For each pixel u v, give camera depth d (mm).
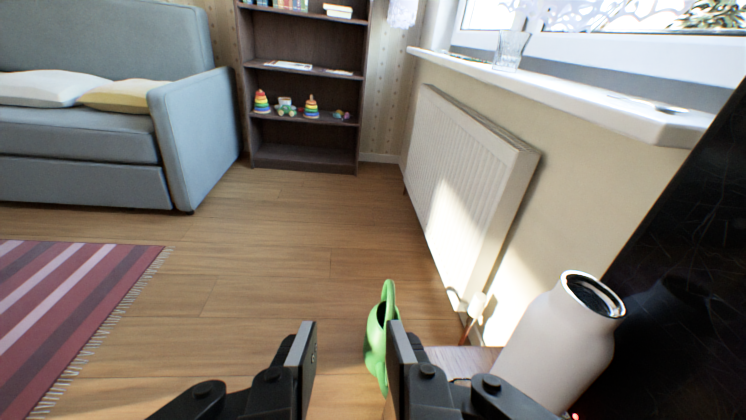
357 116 2028
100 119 1224
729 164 189
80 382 767
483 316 952
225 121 1720
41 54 1545
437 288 1218
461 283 933
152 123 1274
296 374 89
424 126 1417
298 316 1020
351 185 1922
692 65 497
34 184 1252
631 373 243
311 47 1855
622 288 254
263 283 1127
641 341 236
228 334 932
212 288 1077
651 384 227
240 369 845
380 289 1174
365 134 2203
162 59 1606
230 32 1797
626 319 249
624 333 250
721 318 189
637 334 239
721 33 471
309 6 1743
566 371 231
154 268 1124
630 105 436
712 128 199
